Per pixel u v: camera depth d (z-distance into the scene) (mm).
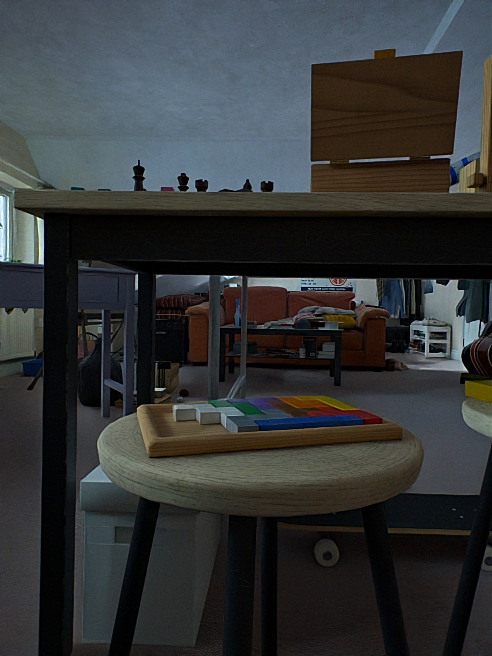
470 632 846
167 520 791
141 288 1221
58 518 730
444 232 701
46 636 735
